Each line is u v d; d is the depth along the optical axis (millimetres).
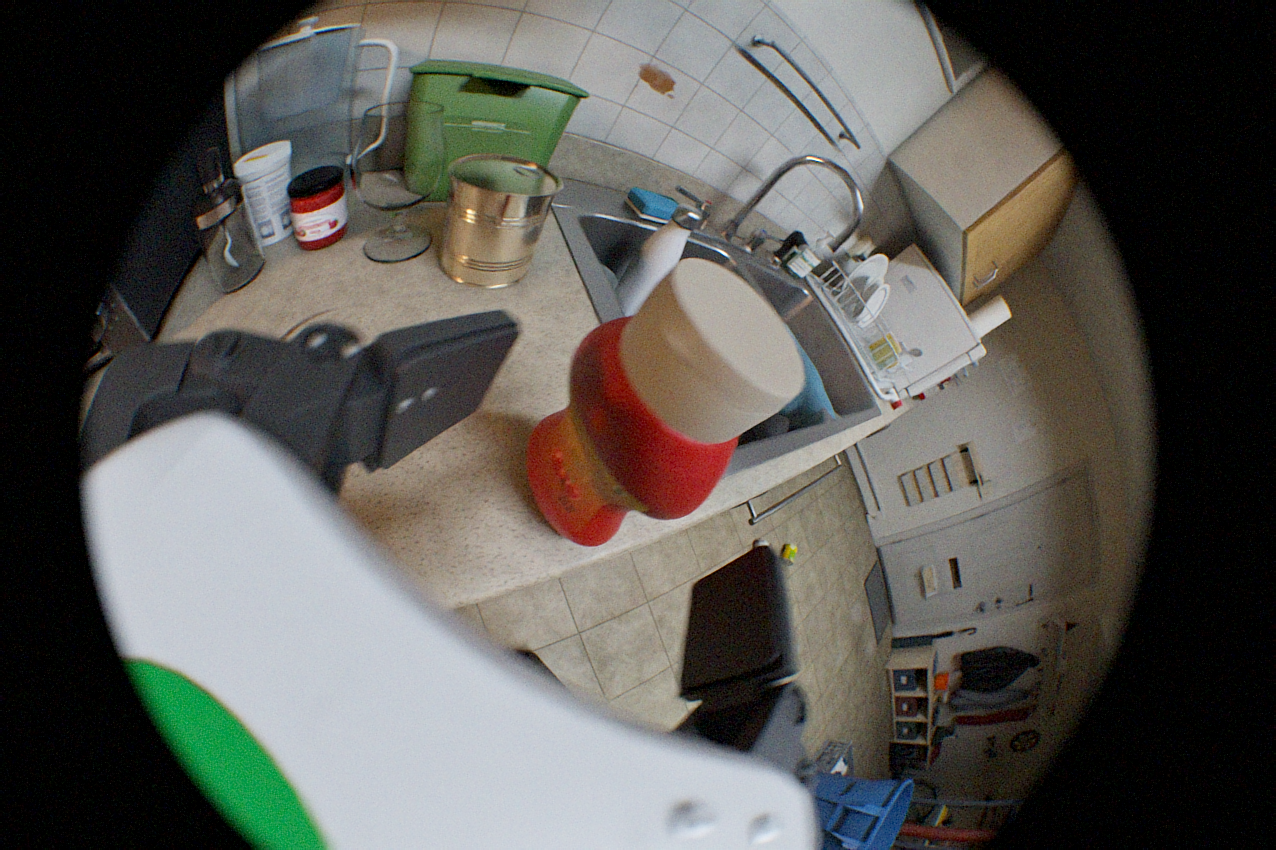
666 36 193
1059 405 667
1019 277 734
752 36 178
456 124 193
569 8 130
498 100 184
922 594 1748
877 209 615
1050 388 721
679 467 97
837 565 1805
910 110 236
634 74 262
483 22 120
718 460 102
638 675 1016
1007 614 977
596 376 101
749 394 71
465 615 863
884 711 1560
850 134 328
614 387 94
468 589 174
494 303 265
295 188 119
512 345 73
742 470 319
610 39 193
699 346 68
